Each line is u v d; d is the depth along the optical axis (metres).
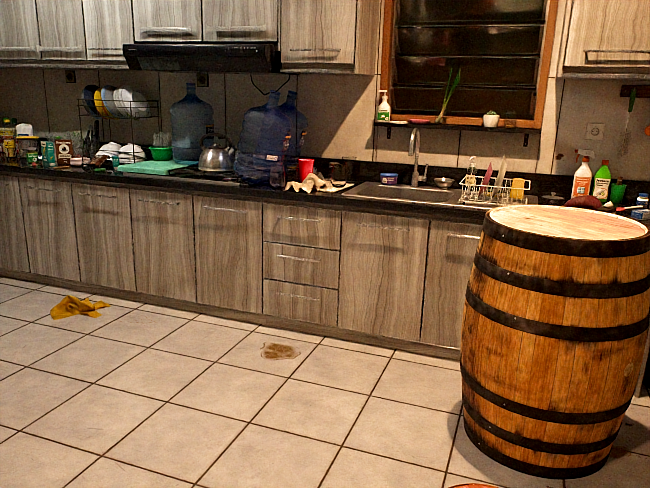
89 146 3.901
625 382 1.872
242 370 2.692
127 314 3.309
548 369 1.833
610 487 1.958
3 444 2.093
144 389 2.499
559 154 2.963
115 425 2.230
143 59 3.365
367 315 2.927
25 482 1.898
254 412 2.347
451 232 2.658
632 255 1.762
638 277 1.796
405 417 2.343
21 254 3.712
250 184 3.023
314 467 2.017
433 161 3.206
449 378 2.674
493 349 1.942
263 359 2.807
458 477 1.986
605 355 1.801
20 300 3.470
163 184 3.144
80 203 3.420
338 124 3.348
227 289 3.198
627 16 2.410
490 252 1.952
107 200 3.340
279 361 2.792
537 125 2.958
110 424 2.235
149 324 3.179
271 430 2.228
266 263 3.062
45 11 3.462
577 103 2.873
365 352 2.915
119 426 2.224
